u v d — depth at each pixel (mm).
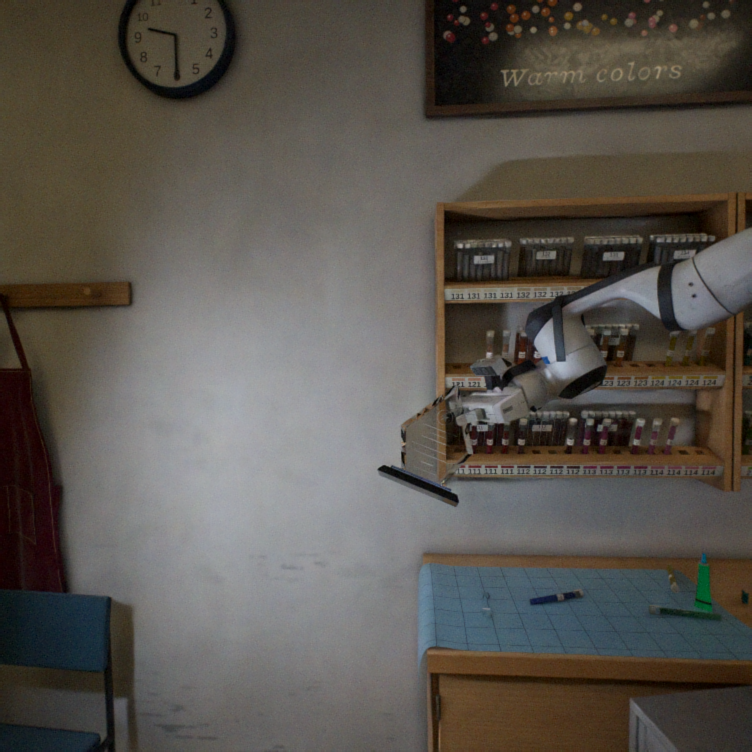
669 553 1447
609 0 1384
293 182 1485
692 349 1404
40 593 1440
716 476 1296
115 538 1570
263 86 1480
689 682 978
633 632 1063
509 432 1451
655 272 815
